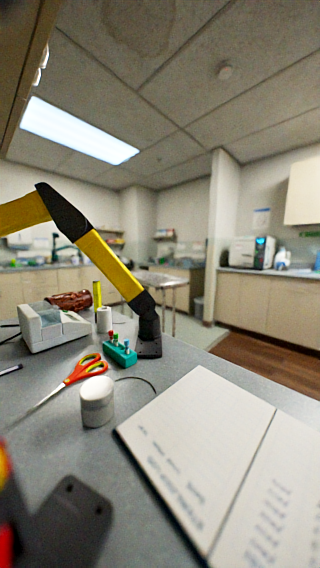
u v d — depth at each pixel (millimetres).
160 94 1448
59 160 2544
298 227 2295
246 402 298
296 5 916
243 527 164
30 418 276
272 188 2434
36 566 142
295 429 254
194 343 2180
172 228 3715
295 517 170
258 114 1658
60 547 151
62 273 2730
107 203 3719
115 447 236
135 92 1426
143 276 1645
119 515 176
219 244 2498
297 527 164
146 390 332
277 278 2022
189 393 316
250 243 2187
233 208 2674
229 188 2494
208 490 189
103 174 3016
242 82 1341
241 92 1426
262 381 356
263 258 2109
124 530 167
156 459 217
